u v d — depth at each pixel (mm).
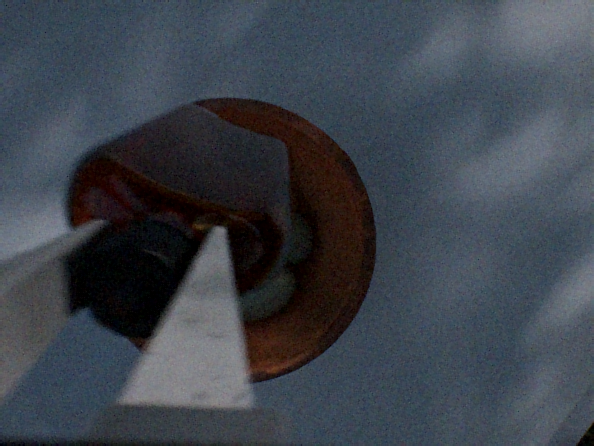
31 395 526
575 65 516
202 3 498
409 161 519
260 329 462
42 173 507
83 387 527
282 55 505
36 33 495
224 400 74
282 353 424
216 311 102
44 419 529
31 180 507
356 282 410
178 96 505
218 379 79
